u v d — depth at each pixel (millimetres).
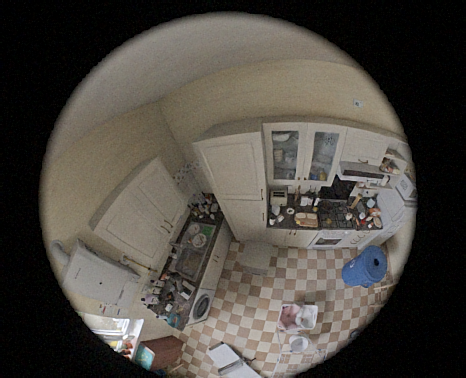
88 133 529
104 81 185
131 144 998
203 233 1775
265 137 994
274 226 1565
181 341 1166
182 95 1079
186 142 1622
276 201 1691
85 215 601
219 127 1126
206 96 1060
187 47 261
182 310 1040
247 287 1803
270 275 1846
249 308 1528
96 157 664
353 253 1483
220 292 1836
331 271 1485
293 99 857
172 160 1628
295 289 1535
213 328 1361
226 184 1253
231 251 2373
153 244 1024
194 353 995
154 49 185
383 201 926
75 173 494
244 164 1007
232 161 1017
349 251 1549
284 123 840
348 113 687
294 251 2008
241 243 2443
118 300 586
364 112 566
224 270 2126
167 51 237
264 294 1640
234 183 1211
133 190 834
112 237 643
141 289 1052
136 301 931
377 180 672
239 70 771
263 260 1291
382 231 894
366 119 602
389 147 584
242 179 1142
